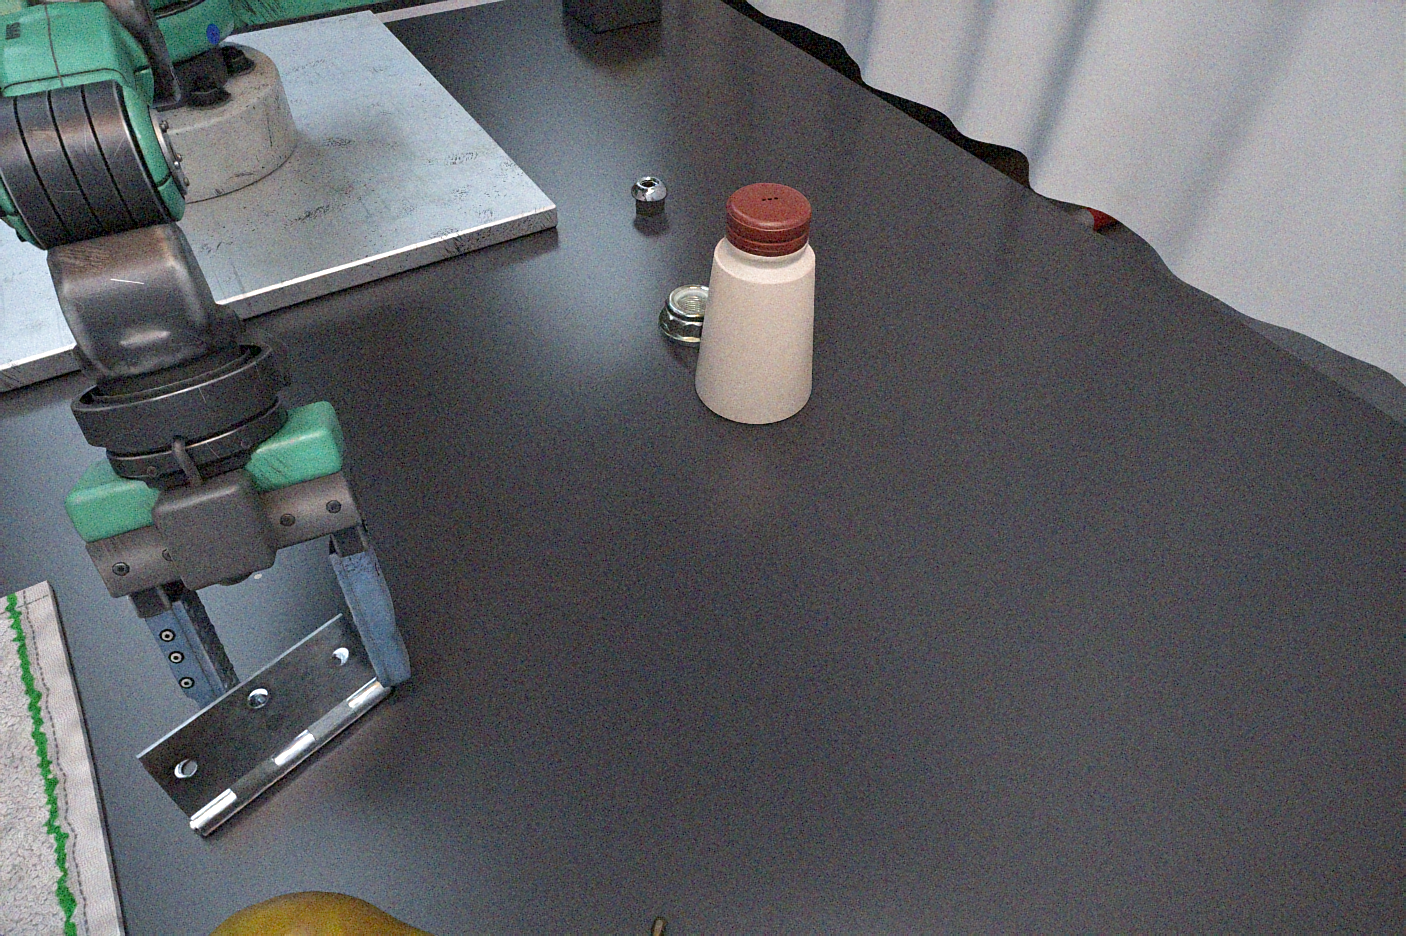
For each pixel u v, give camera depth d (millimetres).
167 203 246
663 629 369
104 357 246
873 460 439
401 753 328
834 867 306
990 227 588
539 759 328
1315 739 344
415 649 358
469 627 366
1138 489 431
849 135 669
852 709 347
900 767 331
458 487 418
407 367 474
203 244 516
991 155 2346
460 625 366
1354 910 301
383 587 315
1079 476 436
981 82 644
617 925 291
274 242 520
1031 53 614
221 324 263
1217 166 514
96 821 303
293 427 281
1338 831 319
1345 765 337
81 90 234
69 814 304
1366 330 496
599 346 491
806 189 613
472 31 779
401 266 526
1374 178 453
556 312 510
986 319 520
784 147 653
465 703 343
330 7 591
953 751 336
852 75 1747
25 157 224
